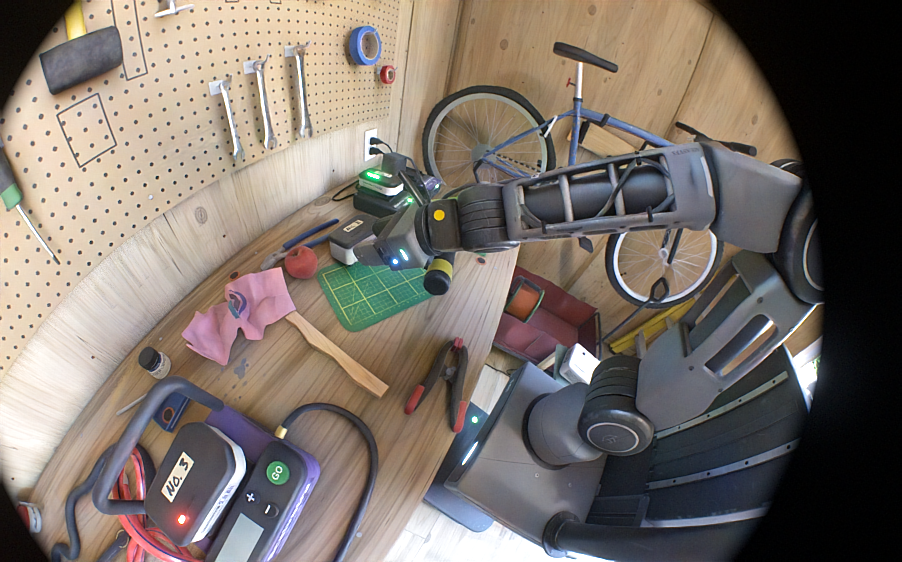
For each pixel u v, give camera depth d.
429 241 0.292
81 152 0.125
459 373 0.368
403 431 0.326
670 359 0.146
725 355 0.088
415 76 0.766
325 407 0.323
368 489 0.261
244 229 0.519
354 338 0.417
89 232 0.183
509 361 1.393
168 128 0.231
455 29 0.753
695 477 0.113
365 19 0.391
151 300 0.353
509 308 1.203
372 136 0.763
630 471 0.240
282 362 0.374
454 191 0.277
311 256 0.458
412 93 0.822
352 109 0.581
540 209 0.193
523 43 0.687
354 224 0.507
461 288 0.514
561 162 1.012
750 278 0.062
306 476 0.192
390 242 0.295
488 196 0.230
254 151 0.409
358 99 0.574
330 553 0.205
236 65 0.260
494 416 0.412
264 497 0.165
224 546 0.122
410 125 0.956
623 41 0.410
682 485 0.127
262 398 0.331
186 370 0.333
